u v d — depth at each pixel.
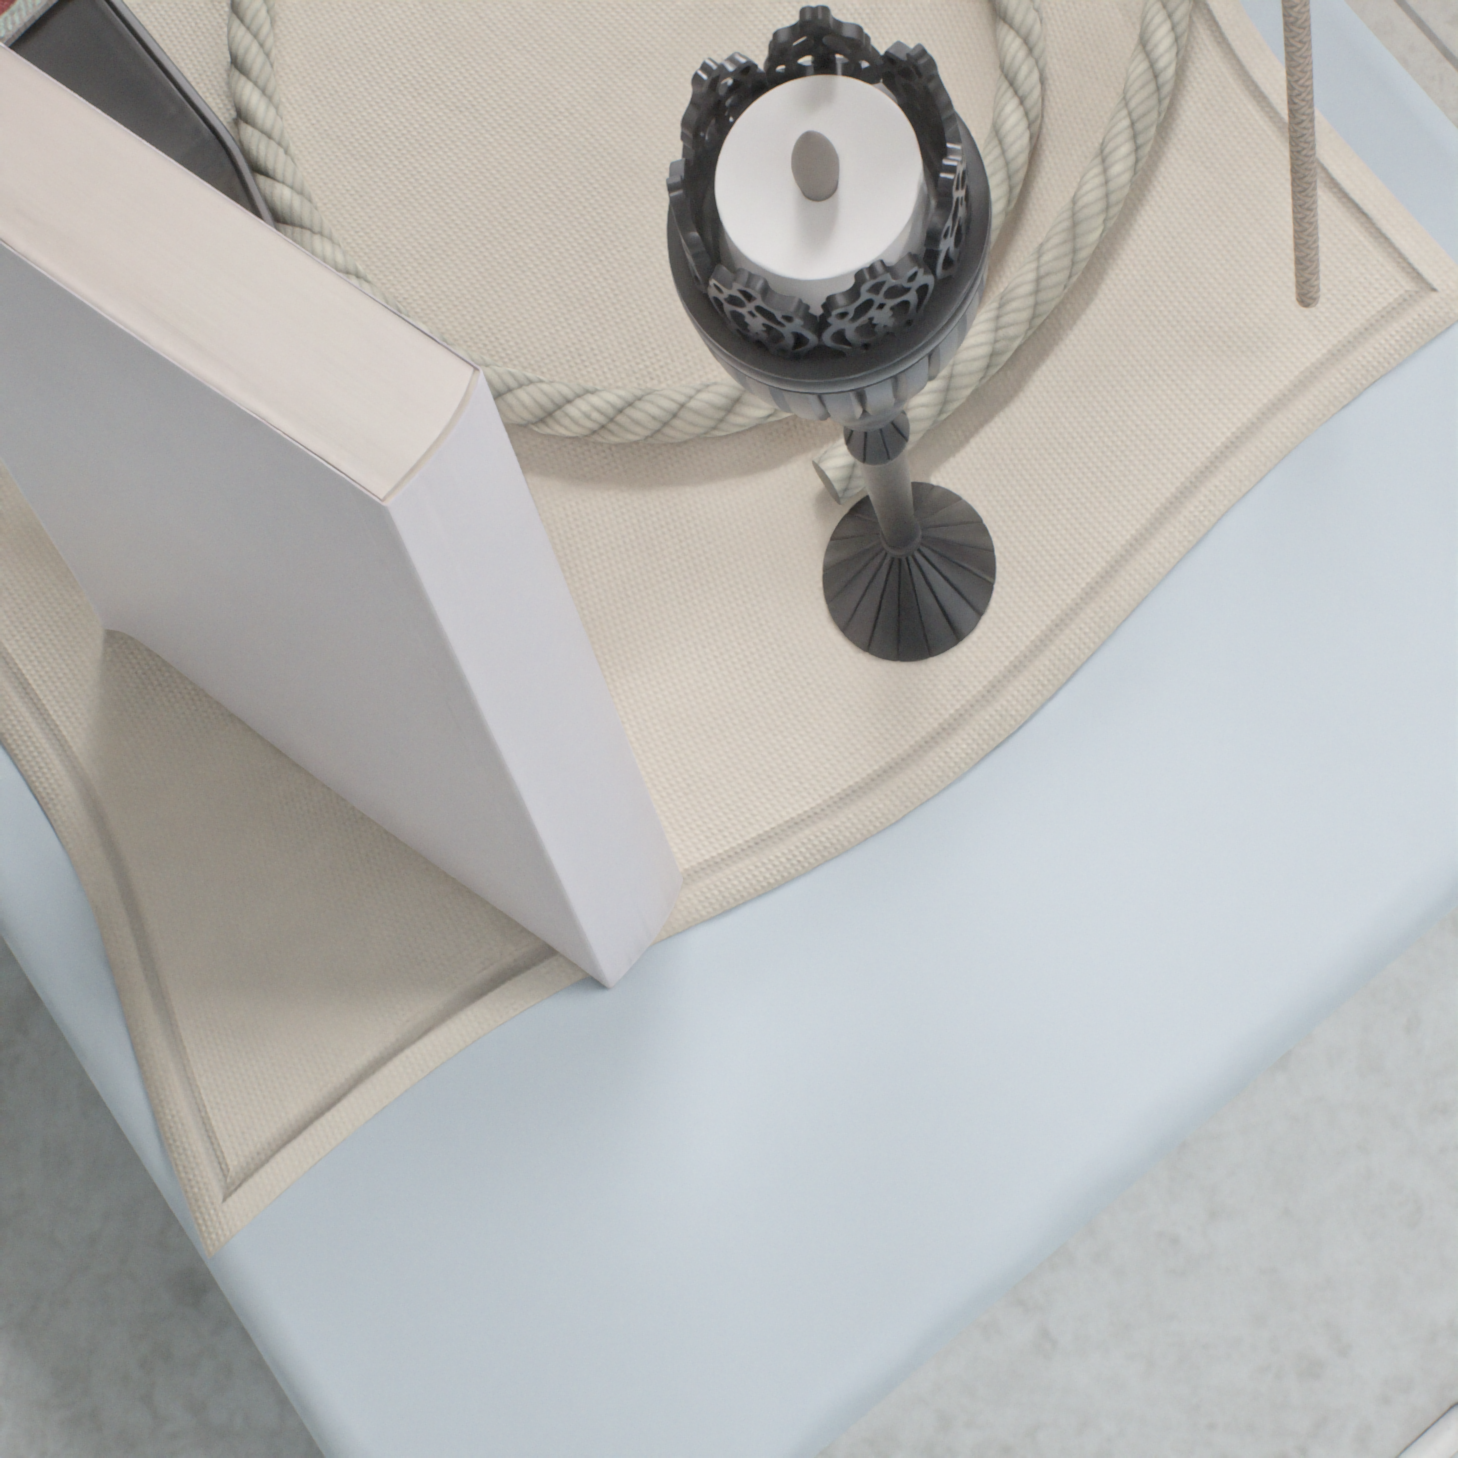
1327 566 0.776
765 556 0.795
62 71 0.785
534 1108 0.763
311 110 0.848
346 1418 0.747
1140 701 0.772
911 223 0.660
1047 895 0.762
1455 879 0.755
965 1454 0.819
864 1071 0.755
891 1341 0.738
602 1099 0.761
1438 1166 0.824
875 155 0.665
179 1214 0.773
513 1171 0.759
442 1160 0.762
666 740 0.784
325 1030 0.774
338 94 0.848
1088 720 0.773
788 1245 0.745
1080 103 0.819
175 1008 0.780
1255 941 0.752
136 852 0.793
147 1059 0.778
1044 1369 0.822
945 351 0.673
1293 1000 0.749
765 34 0.837
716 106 0.673
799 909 0.768
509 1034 0.769
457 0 0.852
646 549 0.800
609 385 0.814
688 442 0.807
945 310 0.665
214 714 0.801
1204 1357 0.818
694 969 0.767
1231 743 0.767
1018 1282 0.829
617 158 0.832
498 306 0.824
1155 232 0.806
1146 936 0.756
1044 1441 0.817
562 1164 0.758
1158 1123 0.746
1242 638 0.774
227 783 0.796
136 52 0.784
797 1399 0.736
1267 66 0.816
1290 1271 0.821
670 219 0.679
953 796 0.772
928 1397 0.824
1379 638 0.769
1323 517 0.780
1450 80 1.951
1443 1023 0.835
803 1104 0.755
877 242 0.658
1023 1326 0.826
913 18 0.833
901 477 0.747
